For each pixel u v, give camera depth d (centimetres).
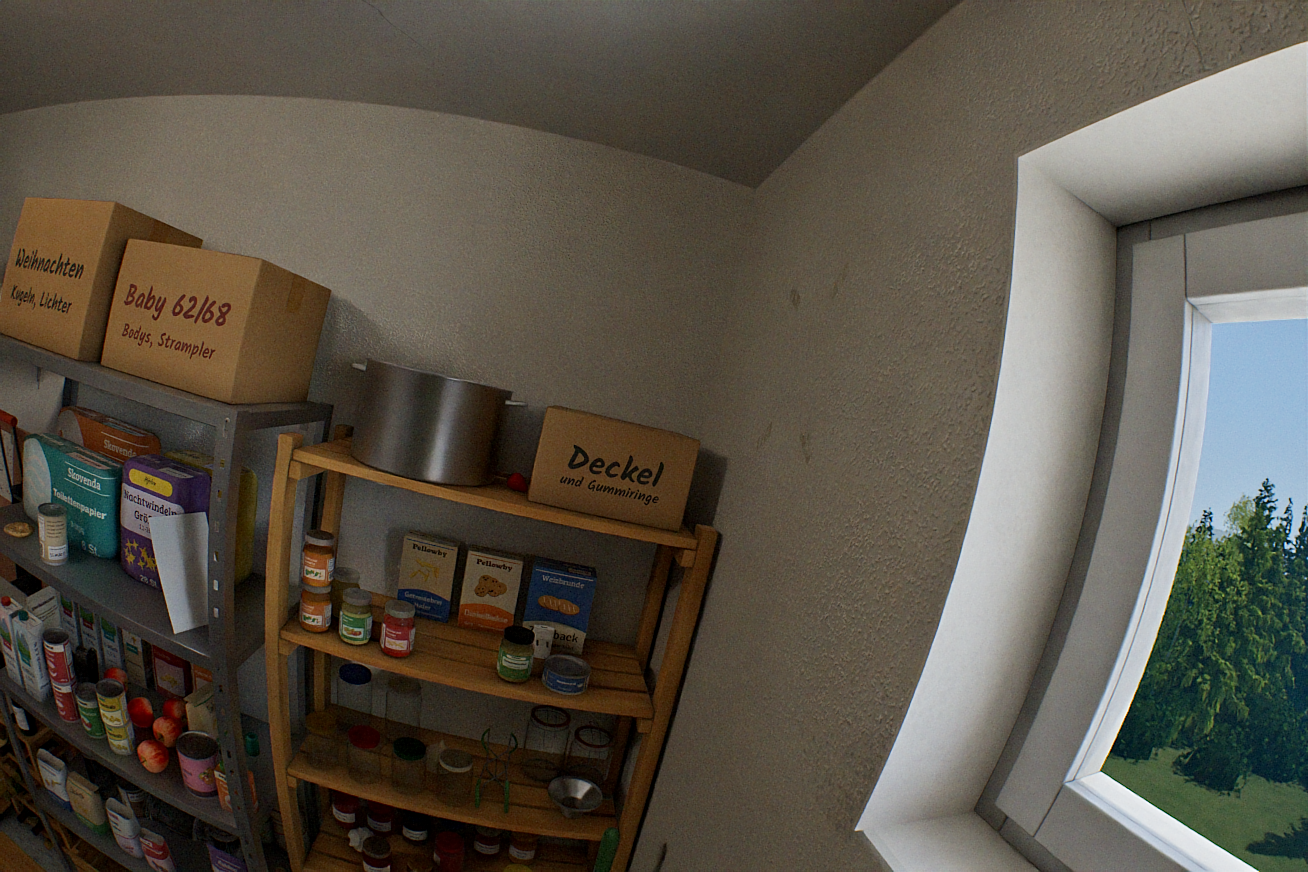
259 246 98.4
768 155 102.1
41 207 53.2
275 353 81.8
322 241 101.8
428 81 90.7
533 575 105.7
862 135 69.5
